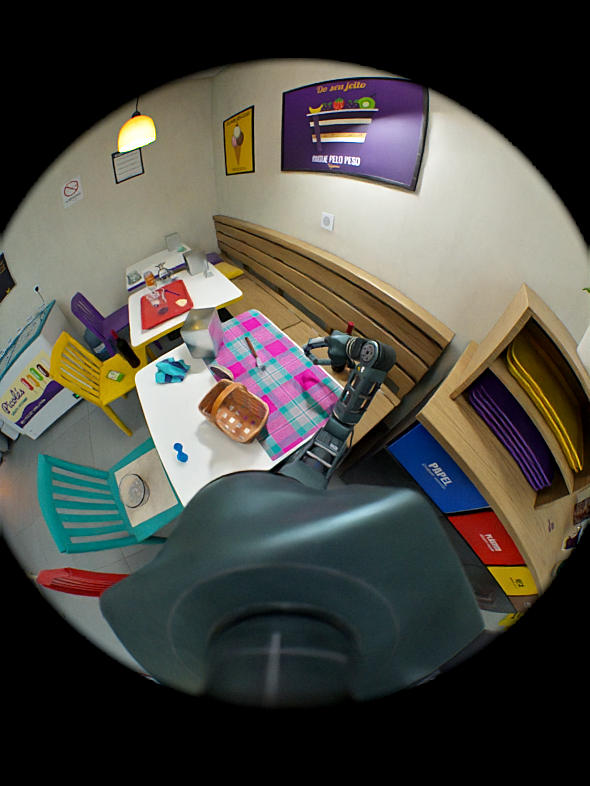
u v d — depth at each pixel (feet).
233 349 2.526
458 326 1.996
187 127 2.213
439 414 1.326
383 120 0.876
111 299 5.001
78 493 1.590
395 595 0.178
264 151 2.438
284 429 1.975
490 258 1.228
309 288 3.702
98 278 4.194
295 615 0.169
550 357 0.982
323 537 0.242
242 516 0.307
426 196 1.368
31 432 3.120
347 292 2.997
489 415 1.211
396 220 1.876
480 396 1.215
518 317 0.710
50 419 3.679
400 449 1.832
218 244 6.115
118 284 4.859
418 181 1.299
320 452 1.412
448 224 1.399
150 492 2.364
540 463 0.843
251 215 4.149
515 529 0.724
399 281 2.401
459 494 1.312
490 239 1.105
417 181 1.308
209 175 4.046
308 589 0.195
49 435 3.748
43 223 1.463
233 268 5.264
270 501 0.350
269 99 1.246
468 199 1.015
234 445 1.870
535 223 0.533
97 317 4.309
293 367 2.391
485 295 1.501
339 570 0.211
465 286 1.664
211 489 0.393
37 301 2.789
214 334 2.270
